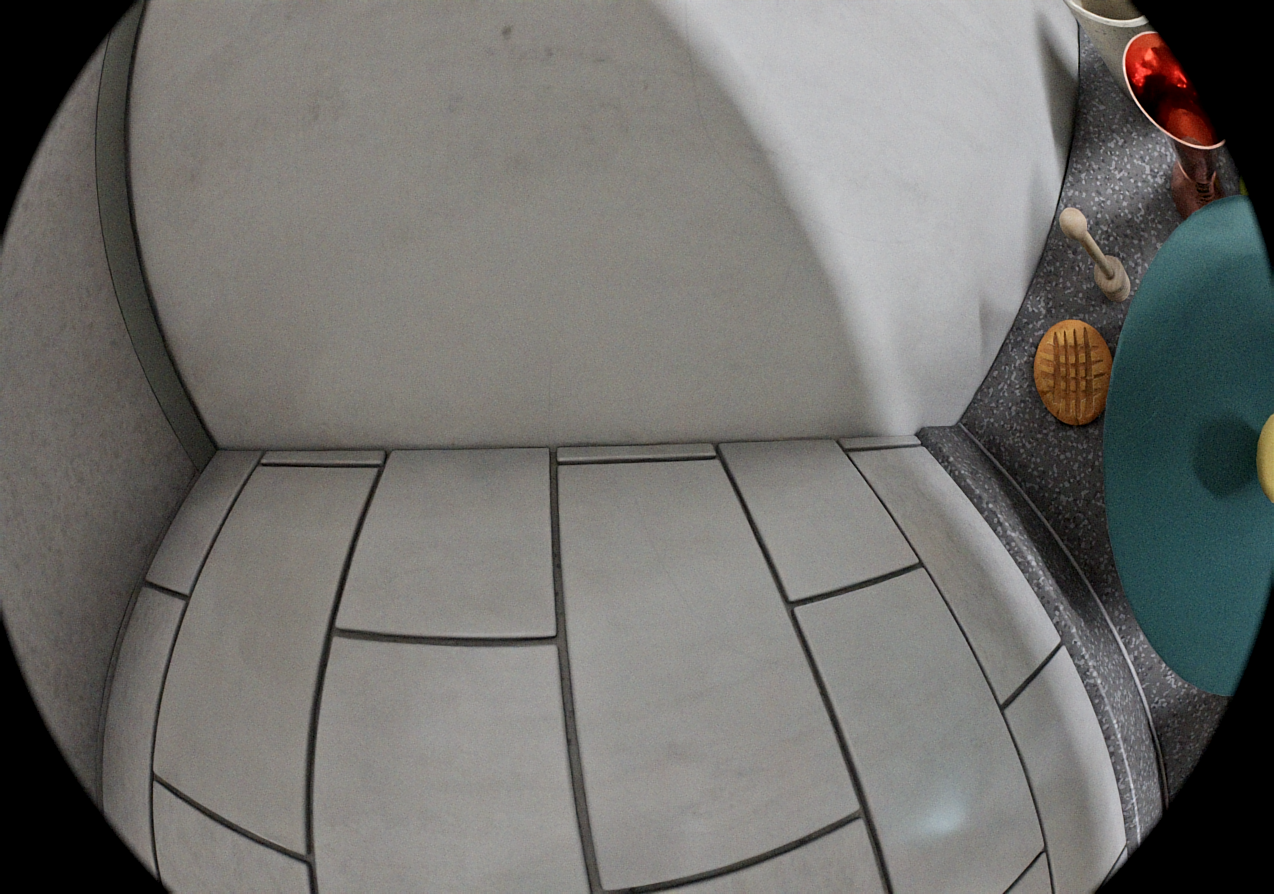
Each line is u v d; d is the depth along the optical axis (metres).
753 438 0.190
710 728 0.083
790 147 0.101
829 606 0.115
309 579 0.096
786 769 0.072
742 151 0.102
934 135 0.096
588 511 0.139
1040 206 0.113
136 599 0.055
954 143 0.097
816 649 0.102
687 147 0.100
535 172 0.098
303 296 0.103
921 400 0.196
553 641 0.102
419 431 0.152
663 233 0.118
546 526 0.132
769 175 0.108
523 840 0.054
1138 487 0.053
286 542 0.103
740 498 0.157
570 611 0.108
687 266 0.127
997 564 0.129
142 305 0.067
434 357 0.132
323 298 0.106
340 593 0.098
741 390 0.168
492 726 0.077
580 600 0.111
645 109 0.090
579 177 0.102
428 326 0.124
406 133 0.080
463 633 0.096
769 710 0.087
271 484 0.121
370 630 0.090
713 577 0.122
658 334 0.143
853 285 0.140
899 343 0.165
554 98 0.084
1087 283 0.104
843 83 0.085
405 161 0.086
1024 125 0.083
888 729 0.078
